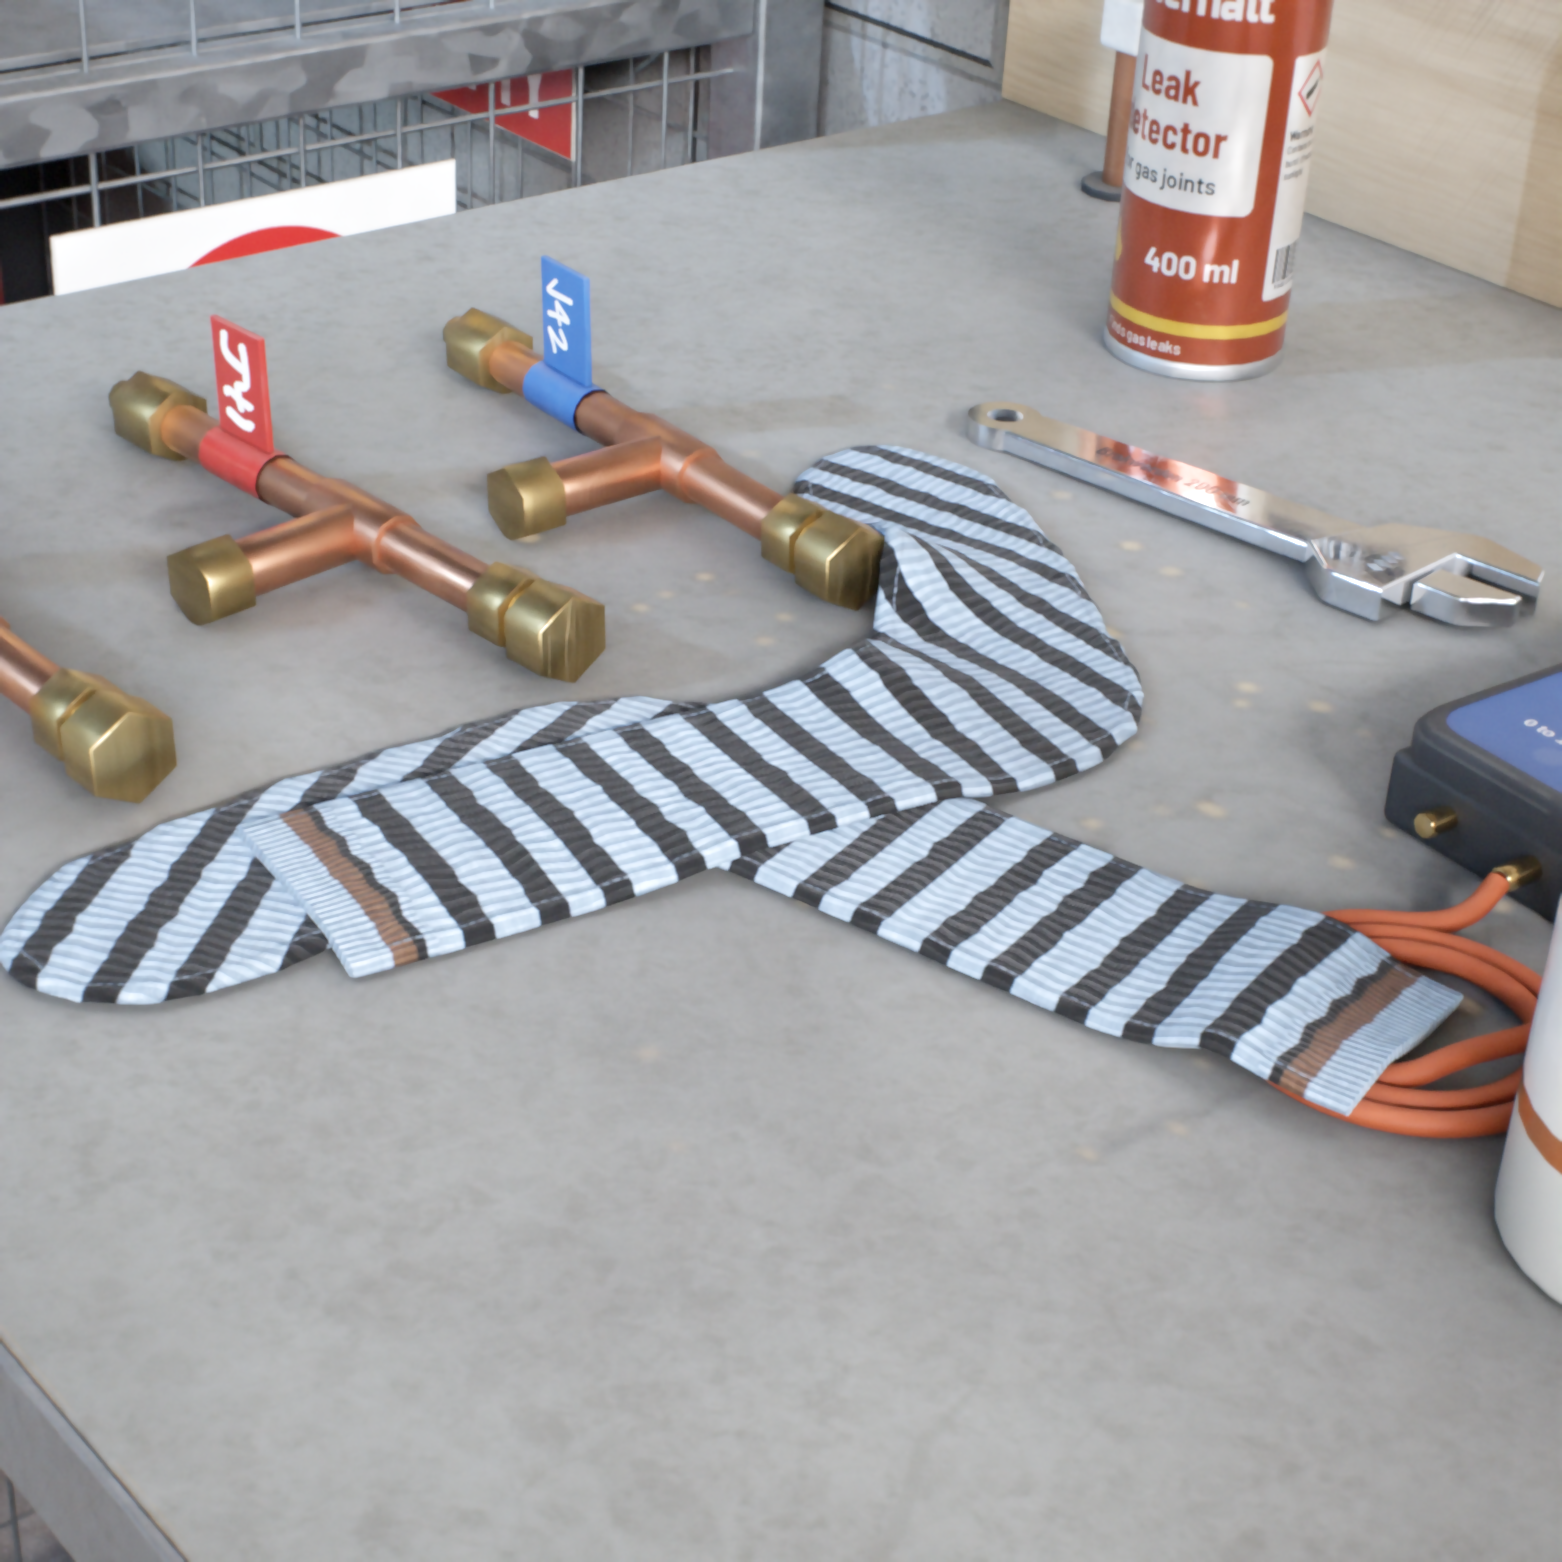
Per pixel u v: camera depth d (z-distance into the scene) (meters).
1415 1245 0.592
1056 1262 0.581
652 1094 0.624
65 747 0.710
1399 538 0.866
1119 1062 0.643
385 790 0.714
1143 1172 0.609
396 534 0.816
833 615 0.829
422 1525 0.509
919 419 0.958
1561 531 0.906
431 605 0.821
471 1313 0.559
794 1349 0.555
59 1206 0.581
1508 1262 0.589
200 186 1.220
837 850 0.707
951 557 0.836
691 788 0.722
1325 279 1.098
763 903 0.693
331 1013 0.644
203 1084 0.619
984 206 1.152
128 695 0.718
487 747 0.743
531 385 0.930
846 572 0.818
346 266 1.056
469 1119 0.613
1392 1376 0.557
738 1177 0.600
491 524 0.870
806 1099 0.625
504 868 0.687
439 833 0.697
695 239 1.101
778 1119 0.618
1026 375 0.997
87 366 0.961
